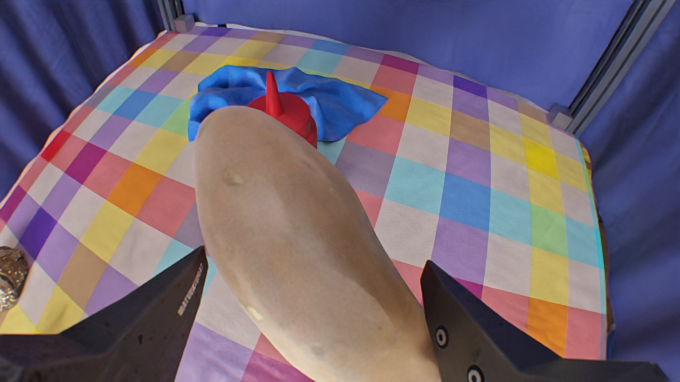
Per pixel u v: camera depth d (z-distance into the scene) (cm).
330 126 42.5
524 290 30.0
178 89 47.3
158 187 35.6
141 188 35.3
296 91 45.4
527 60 45.4
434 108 46.9
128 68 52.4
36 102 34.7
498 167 40.7
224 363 24.6
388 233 33.9
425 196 37.0
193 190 35.7
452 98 49.0
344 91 45.3
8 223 29.3
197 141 9.9
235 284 8.4
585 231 34.9
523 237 34.1
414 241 33.5
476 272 31.4
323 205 8.5
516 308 28.8
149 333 6.0
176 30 60.9
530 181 39.6
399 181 38.1
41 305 23.8
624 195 31.5
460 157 41.1
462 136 43.7
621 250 29.8
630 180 30.2
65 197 33.3
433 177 38.8
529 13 37.6
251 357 25.3
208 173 8.7
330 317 7.8
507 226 35.0
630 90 32.1
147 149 39.2
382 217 35.0
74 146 39.2
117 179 35.9
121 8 46.1
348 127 41.9
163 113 43.7
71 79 40.7
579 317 27.4
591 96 39.1
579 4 31.7
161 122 42.4
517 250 33.1
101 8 40.4
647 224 25.5
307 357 7.9
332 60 53.1
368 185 37.5
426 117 45.4
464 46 49.1
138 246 30.7
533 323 27.6
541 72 45.9
